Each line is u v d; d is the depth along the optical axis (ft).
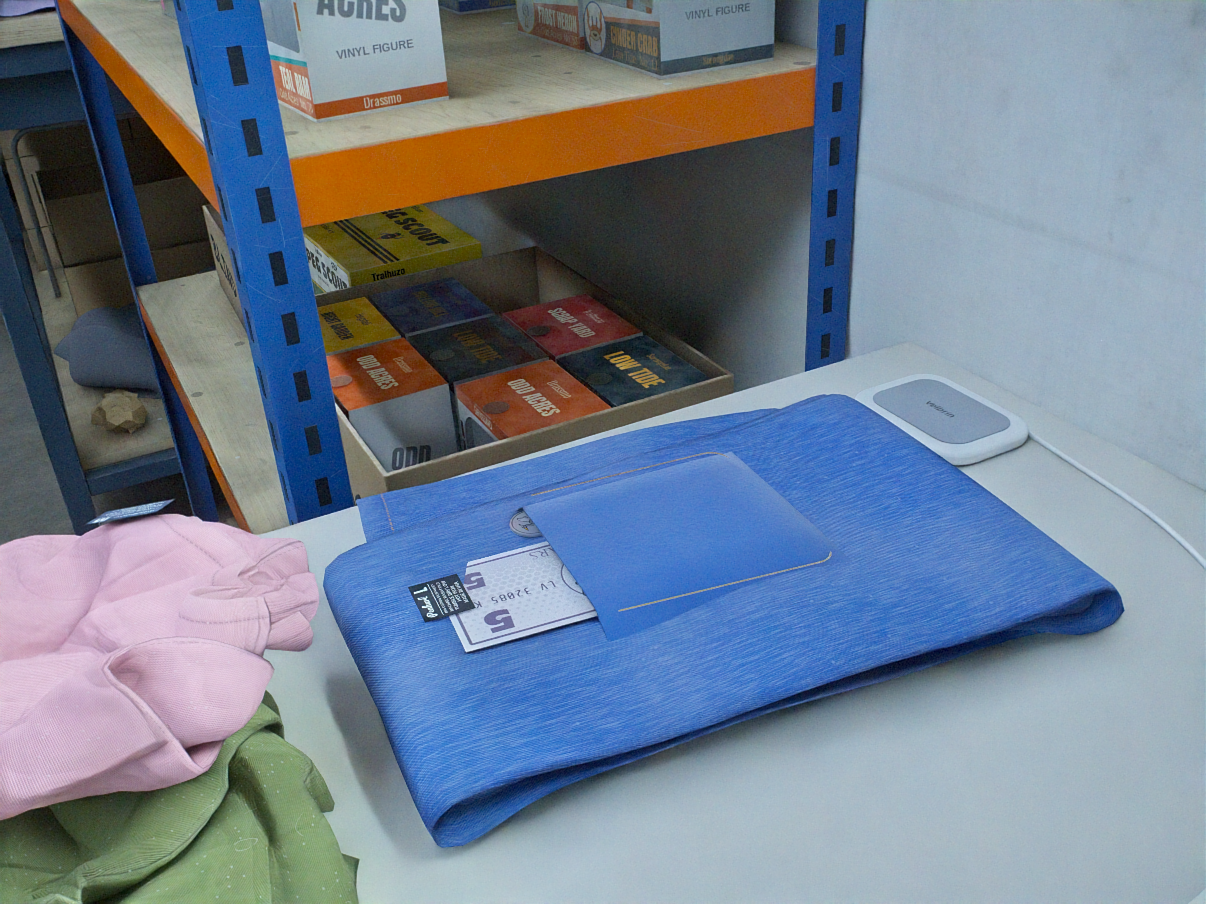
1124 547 1.958
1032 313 2.378
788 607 1.673
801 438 2.143
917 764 1.551
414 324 3.568
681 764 1.574
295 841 1.324
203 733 1.206
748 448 2.127
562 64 2.720
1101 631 1.770
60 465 5.970
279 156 2.099
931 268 2.614
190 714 1.201
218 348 4.857
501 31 3.165
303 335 2.264
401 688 1.582
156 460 6.230
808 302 2.843
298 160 2.126
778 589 1.712
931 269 2.615
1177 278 2.048
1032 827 1.448
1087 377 2.294
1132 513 2.046
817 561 1.769
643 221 3.795
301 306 2.237
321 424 2.363
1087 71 2.099
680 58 2.517
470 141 2.266
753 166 3.138
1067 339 2.313
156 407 6.665
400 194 2.245
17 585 1.518
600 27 2.707
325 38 2.272
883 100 2.605
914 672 1.711
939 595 1.704
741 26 2.553
